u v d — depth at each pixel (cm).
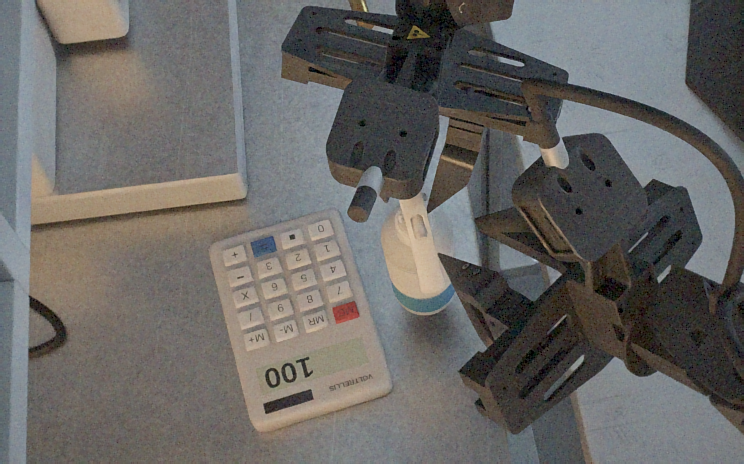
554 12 106.4
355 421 96.1
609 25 105.6
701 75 102.1
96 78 105.0
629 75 103.4
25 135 49.4
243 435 96.1
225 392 97.6
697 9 104.8
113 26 103.7
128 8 105.8
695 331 64.1
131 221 104.3
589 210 63.1
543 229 64.2
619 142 100.8
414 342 98.6
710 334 63.2
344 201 104.1
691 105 102.0
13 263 46.0
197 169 100.9
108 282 102.0
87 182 100.9
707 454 89.8
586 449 91.8
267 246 101.0
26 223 48.1
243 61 110.4
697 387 65.6
